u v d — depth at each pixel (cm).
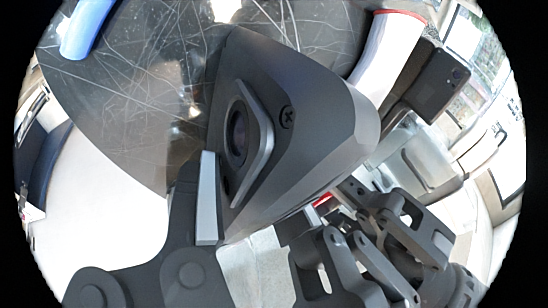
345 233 12.5
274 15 5.6
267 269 26.7
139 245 24.0
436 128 22.2
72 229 17.1
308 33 7.1
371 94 11.2
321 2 5.4
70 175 26.7
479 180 52.0
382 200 6.9
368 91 10.7
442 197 15.1
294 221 5.1
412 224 5.6
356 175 45.5
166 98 7.0
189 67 6.3
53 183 20.4
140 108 6.5
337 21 6.7
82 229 19.2
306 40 7.5
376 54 8.0
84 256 15.0
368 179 45.1
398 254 6.3
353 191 8.5
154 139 8.7
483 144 9.0
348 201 8.8
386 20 5.5
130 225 26.2
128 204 29.3
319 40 7.7
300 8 5.6
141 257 22.4
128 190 31.6
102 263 17.0
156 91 6.3
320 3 5.5
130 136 7.4
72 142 35.4
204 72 6.9
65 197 21.2
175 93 7.0
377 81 9.6
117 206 27.9
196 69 6.5
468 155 12.7
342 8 5.9
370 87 10.3
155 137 8.6
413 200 5.7
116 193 30.0
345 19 6.6
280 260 28.2
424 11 5.6
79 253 14.4
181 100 7.6
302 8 5.6
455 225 31.8
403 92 19.3
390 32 5.9
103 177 31.5
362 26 7.3
